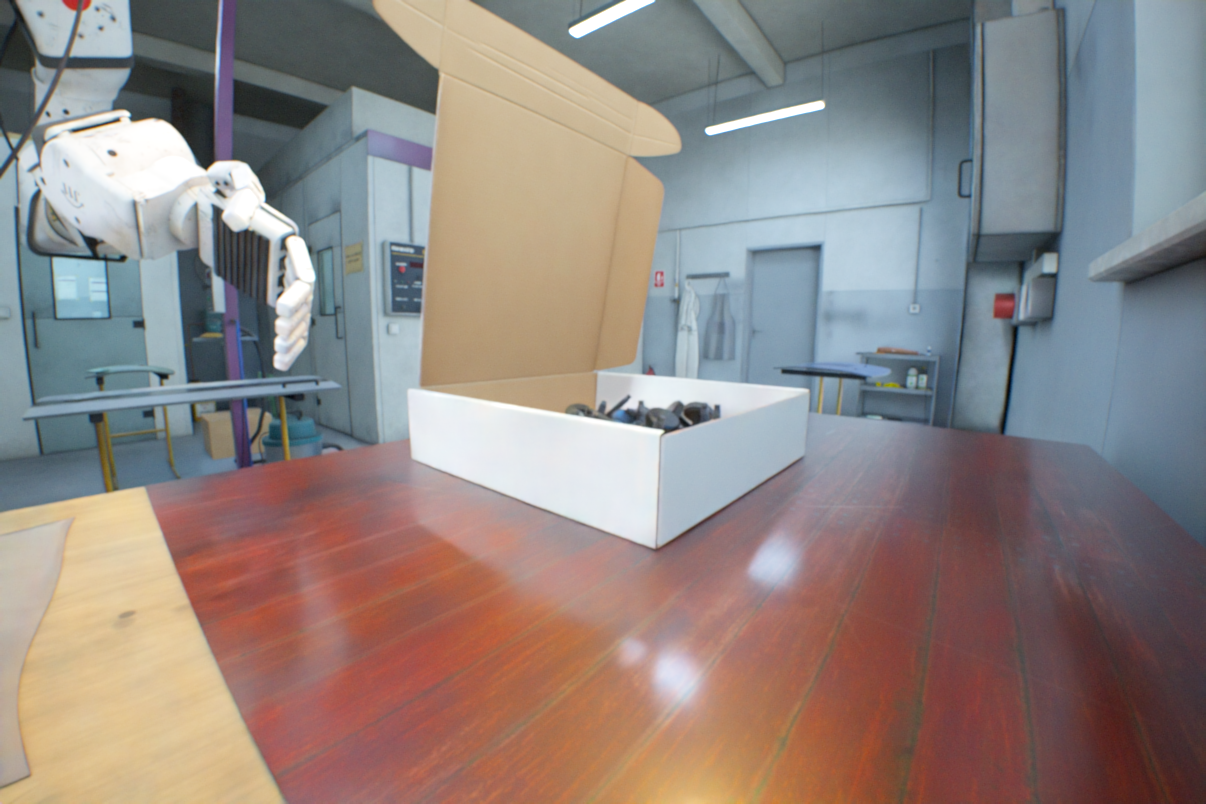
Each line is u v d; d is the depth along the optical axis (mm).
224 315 2581
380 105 3809
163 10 3760
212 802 96
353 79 5515
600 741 122
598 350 565
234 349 2644
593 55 5160
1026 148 830
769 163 5449
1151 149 427
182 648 149
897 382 4882
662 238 6513
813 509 294
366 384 3920
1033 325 1061
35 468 2947
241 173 299
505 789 107
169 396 1605
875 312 4939
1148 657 138
